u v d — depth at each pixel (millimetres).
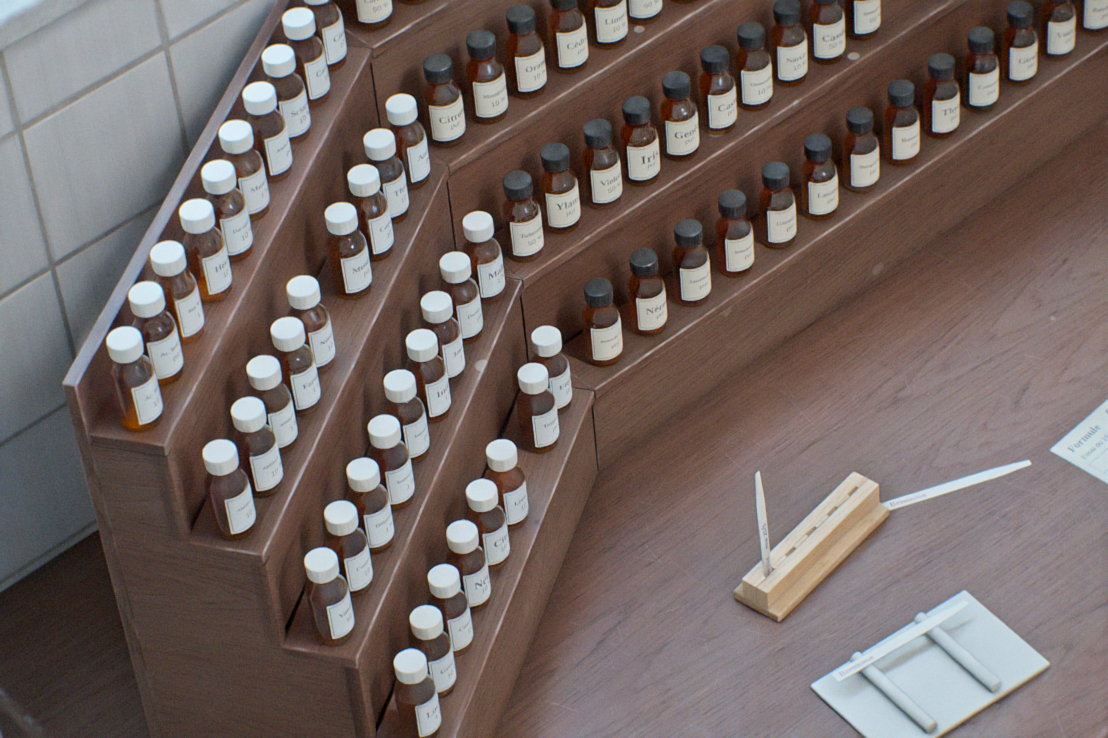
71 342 2844
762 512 2784
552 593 2875
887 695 2747
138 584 2570
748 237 2966
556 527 2860
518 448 2858
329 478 2639
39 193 2729
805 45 2998
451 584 2636
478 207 2876
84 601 2911
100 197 2779
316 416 2605
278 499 2541
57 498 2929
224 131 2573
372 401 2718
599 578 2883
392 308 2734
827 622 2825
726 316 2994
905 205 3105
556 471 2835
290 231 2652
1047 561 2856
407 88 2832
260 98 2599
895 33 3066
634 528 2923
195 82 2788
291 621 2875
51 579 2933
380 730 2640
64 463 2912
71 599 2914
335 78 2744
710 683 2786
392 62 2802
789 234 3008
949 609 2801
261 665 2597
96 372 2458
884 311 3101
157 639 2612
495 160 2860
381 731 2639
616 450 2980
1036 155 3220
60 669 2855
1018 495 2916
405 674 2574
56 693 2835
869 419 2999
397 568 2625
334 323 2681
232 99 2654
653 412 2990
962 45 3151
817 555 2857
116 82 2726
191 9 2742
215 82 2804
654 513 2935
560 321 2933
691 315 2964
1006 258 3141
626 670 2804
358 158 2789
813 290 3070
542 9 2901
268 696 2623
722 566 2882
